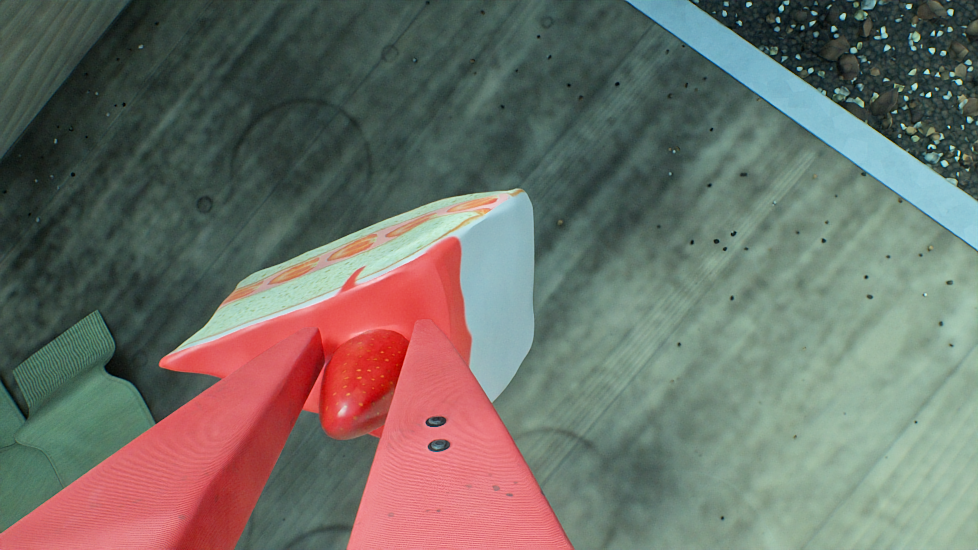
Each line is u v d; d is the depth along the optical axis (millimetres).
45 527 103
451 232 192
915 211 404
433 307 184
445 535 95
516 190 227
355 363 166
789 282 411
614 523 411
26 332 494
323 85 478
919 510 385
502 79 456
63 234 499
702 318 417
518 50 457
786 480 398
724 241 420
